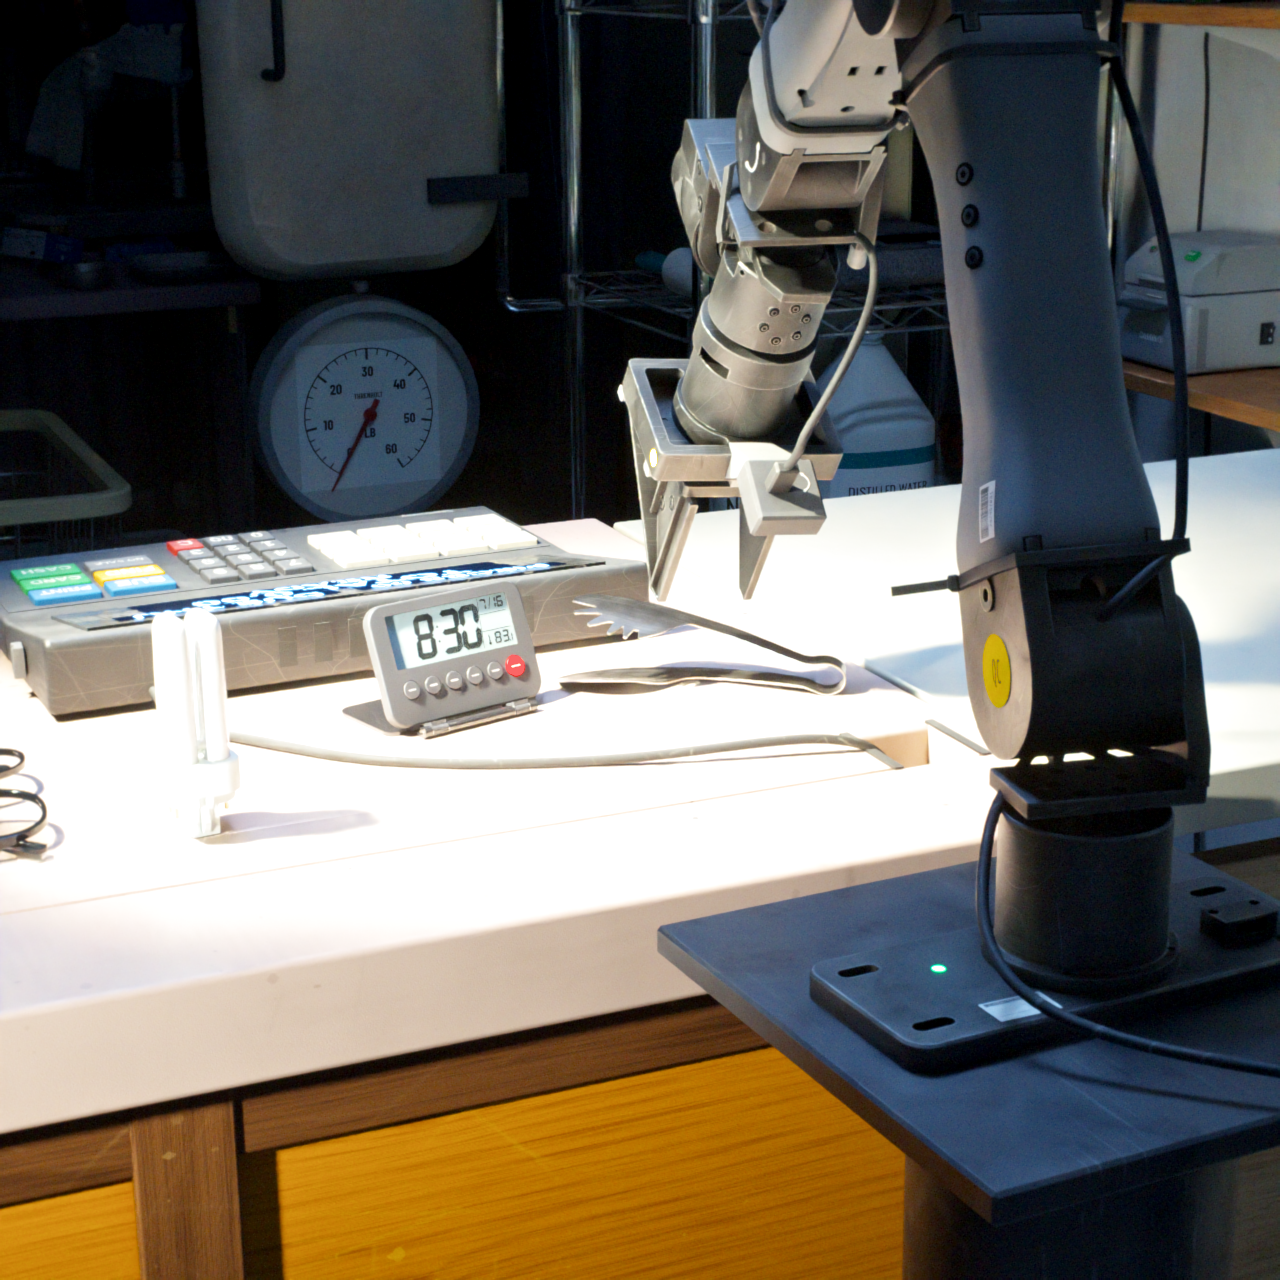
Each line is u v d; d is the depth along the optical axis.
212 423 3.555
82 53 4.552
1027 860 0.820
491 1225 1.061
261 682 1.288
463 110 2.908
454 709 1.234
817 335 1.188
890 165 3.108
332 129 2.831
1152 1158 0.734
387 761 1.174
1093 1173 0.725
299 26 2.780
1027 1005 0.810
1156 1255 0.823
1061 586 0.820
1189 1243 0.829
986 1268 0.835
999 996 0.818
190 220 4.703
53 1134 0.958
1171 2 2.456
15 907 1.010
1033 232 0.829
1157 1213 0.818
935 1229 0.851
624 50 3.028
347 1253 1.035
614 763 1.173
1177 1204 0.820
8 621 1.339
